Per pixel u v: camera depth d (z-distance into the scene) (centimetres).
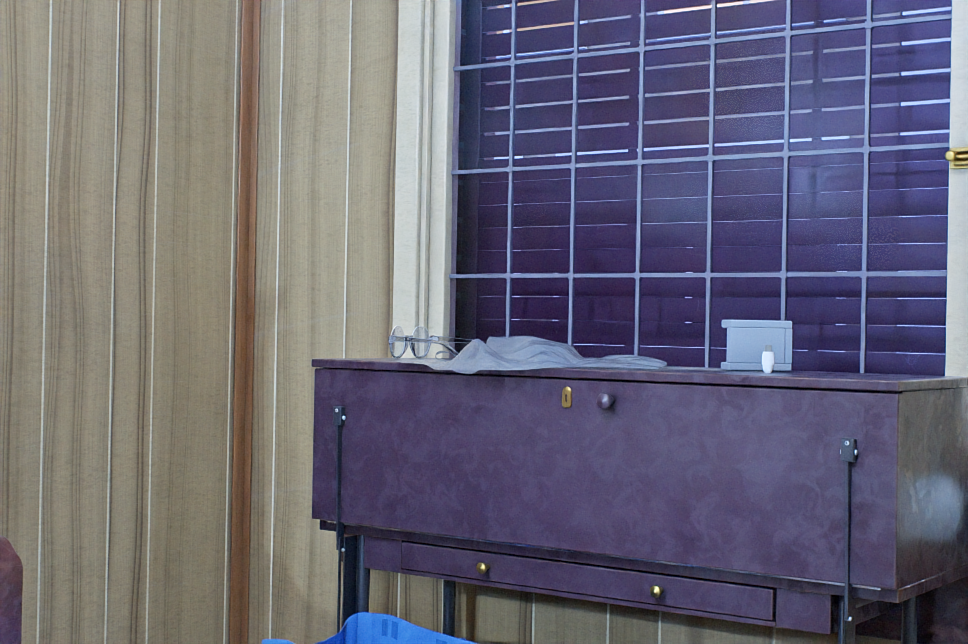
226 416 301.0
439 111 279.5
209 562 297.7
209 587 297.8
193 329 293.4
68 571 269.5
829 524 193.8
